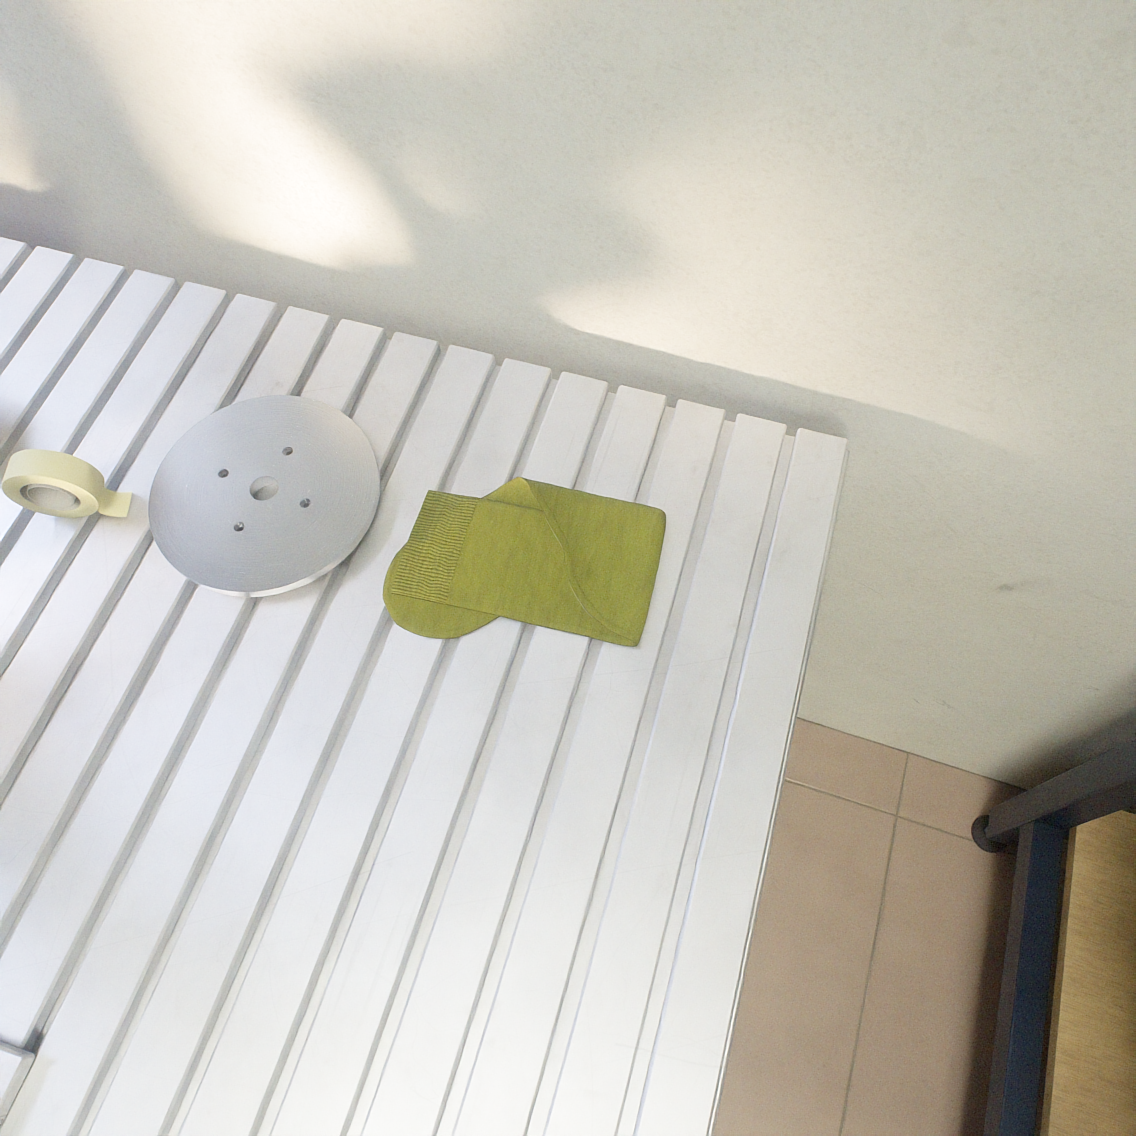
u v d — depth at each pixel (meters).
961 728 1.118
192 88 0.604
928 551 0.799
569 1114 0.453
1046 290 0.523
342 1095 0.457
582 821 0.517
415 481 0.618
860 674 1.076
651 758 0.533
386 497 0.612
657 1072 0.461
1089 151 0.445
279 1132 0.451
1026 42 0.411
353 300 0.753
